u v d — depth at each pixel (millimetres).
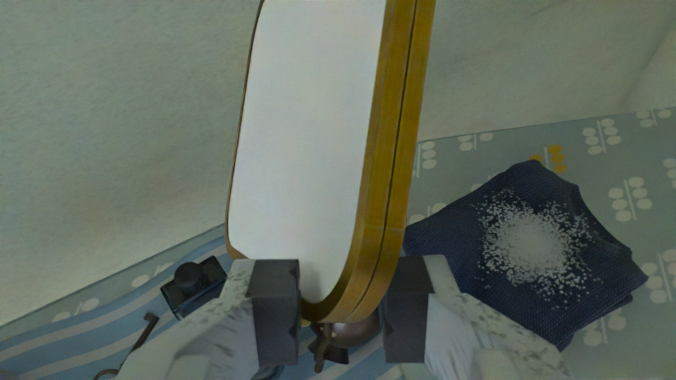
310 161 120
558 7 613
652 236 439
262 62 190
